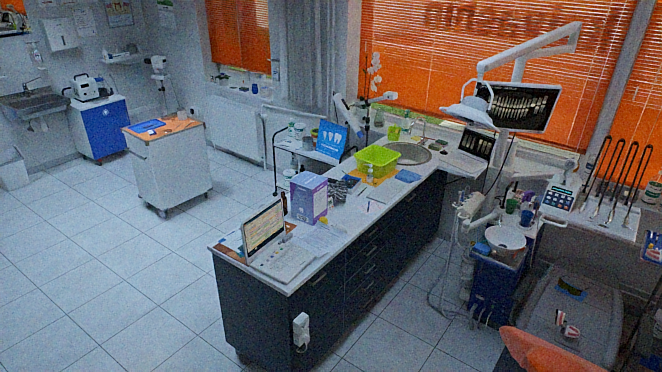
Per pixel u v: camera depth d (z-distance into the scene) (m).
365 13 3.736
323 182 2.520
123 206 4.349
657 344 2.497
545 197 2.379
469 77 3.418
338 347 2.907
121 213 4.241
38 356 2.807
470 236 3.785
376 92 3.982
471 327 2.990
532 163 3.394
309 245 2.355
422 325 3.084
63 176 4.856
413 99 3.779
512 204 2.711
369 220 2.627
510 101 2.268
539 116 2.304
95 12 4.903
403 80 3.774
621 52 2.808
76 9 4.737
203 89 5.225
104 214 4.221
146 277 3.464
